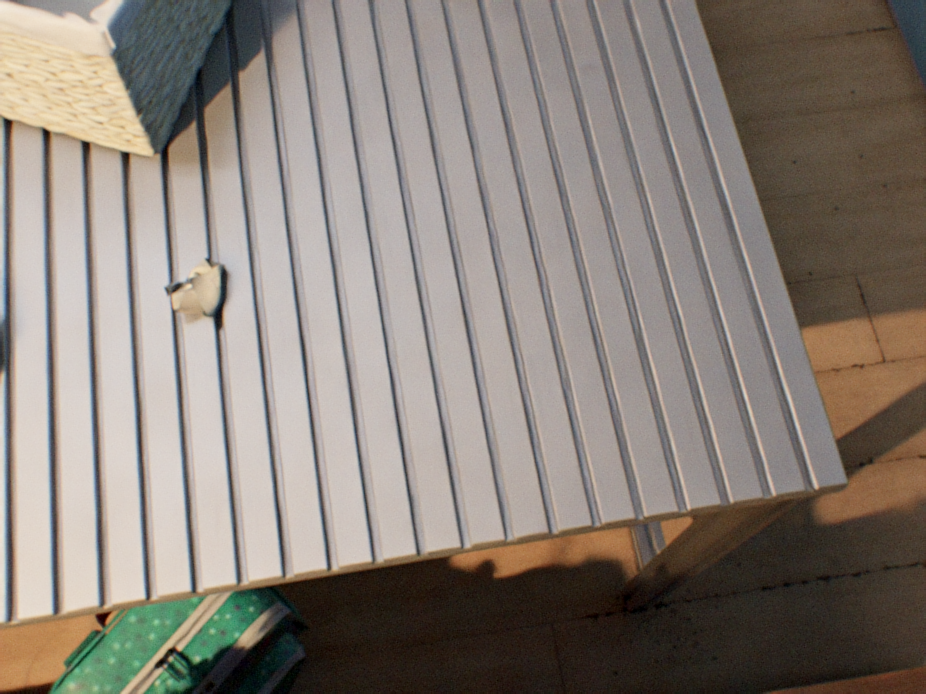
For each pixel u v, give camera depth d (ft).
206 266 3.152
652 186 3.345
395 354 3.132
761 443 3.021
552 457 3.001
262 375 3.097
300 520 2.927
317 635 5.708
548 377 3.094
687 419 3.047
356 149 3.437
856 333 6.411
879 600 5.799
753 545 5.911
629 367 3.108
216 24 3.501
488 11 3.608
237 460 2.992
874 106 7.045
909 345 6.383
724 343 3.182
